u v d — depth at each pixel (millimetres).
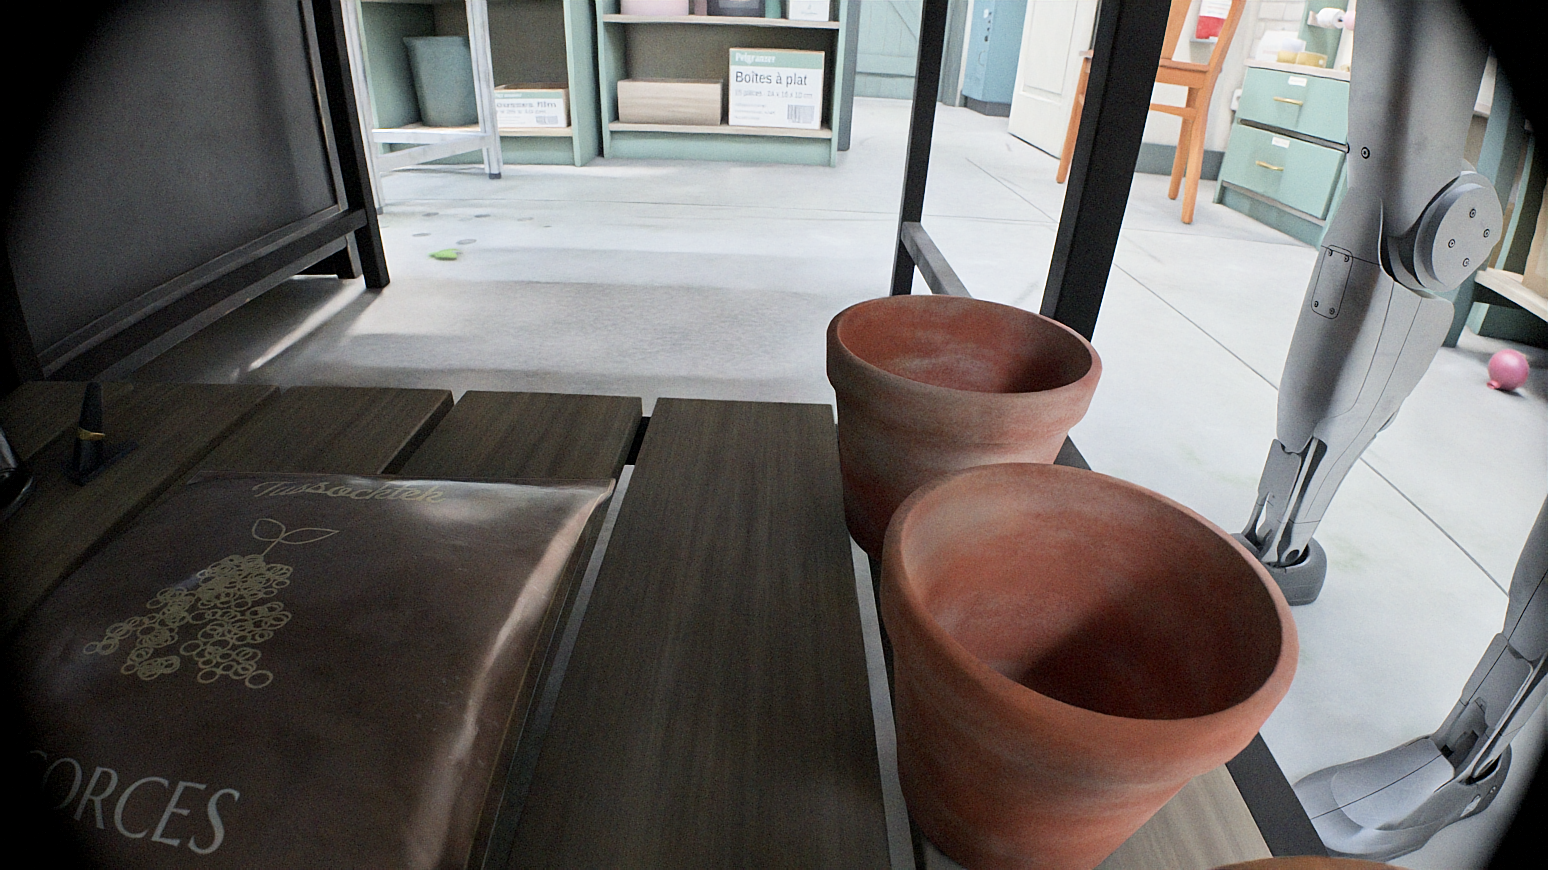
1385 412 503
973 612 292
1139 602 267
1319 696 525
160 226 821
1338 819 407
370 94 2219
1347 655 563
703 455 483
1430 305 455
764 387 959
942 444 323
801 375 997
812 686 317
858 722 302
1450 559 681
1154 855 250
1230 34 1809
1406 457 873
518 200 1894
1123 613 272
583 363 1001
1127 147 462
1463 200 401
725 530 413
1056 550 281
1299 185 1959
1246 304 1402
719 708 305
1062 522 277
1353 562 675
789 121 2495
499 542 320
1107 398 976
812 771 280
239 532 297
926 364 430
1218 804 268
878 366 419
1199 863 247
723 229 1689
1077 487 270
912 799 257
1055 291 526
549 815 258
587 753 282
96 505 399
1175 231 1956
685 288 1301
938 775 226
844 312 384
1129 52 430
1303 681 539
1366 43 395
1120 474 804
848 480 385
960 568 280
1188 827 260
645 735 291
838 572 385
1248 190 2236
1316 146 1876
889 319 413
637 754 283
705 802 267
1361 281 456
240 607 254
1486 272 1189
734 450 491
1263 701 174
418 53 2236
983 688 181
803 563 390
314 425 496
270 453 461
